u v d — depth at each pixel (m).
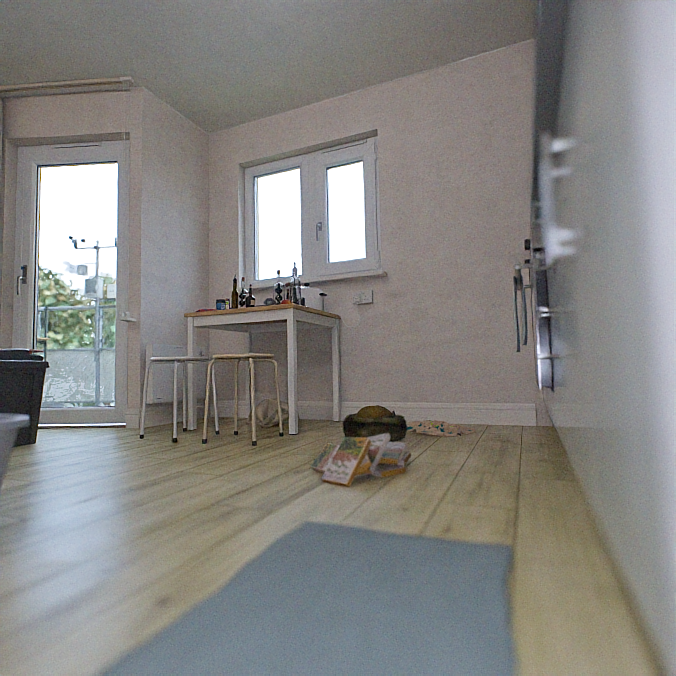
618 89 0.351
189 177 3.459
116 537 0.970
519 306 2.648
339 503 1.177
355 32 2.611
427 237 2.898
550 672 0.515
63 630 0.622
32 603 0.698
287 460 1.750
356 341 3.061
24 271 3.109
